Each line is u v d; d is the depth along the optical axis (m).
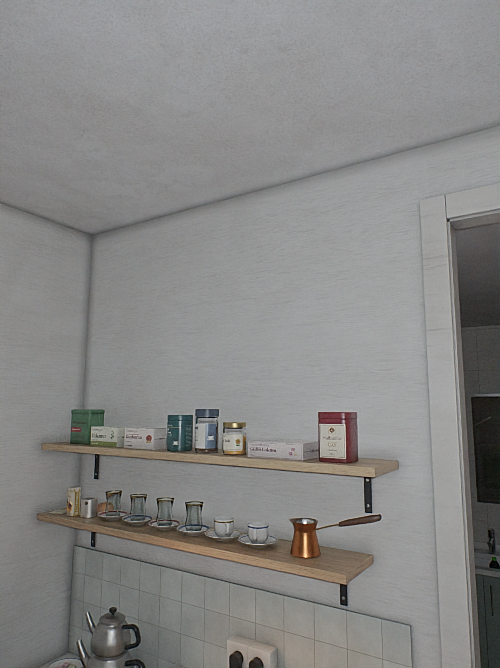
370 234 1.507
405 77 1.149
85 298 2.174
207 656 1.617
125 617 1.700
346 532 1.432
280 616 1.497
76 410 1.921
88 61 1.101
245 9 0.954
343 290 1.532
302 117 1.310
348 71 1.129
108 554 1.914
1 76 1.152
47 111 1.289
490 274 2.244
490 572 3.025
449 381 1.318
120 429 1.772
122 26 0.999
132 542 1.871
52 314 2.028
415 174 1.454
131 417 1.956
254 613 1.545
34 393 1.933
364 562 1.320
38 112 1.294
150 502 1.848
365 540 1.399
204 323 1.815
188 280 1.884
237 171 1.613
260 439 1.626
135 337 2.000
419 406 1.365
